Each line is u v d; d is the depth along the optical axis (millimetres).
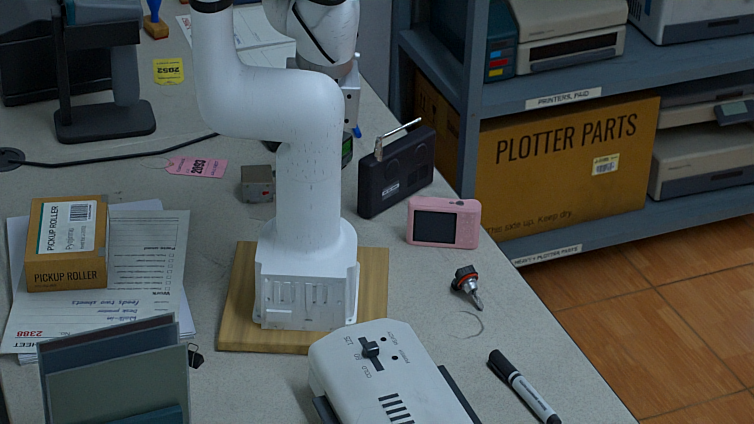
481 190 3164
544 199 3261
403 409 1426
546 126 3155
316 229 1602
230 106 1530
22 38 2033
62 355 1418
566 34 3087
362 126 2076
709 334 3202
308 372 1587
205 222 1840
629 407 2973
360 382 1466
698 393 3022
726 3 3245
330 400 1485
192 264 1758
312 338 1614
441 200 1796
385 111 2118
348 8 1662
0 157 1958
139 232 1797
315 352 1522
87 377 1399
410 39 3232
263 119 1532
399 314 1686
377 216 1869
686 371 3084
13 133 2019
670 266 3430
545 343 1649
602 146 3259
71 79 2100
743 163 3483
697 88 3393
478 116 2973
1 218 1830
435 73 3094
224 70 1520
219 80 1519
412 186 1908
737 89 3415
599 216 3365
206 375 1575
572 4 3083
